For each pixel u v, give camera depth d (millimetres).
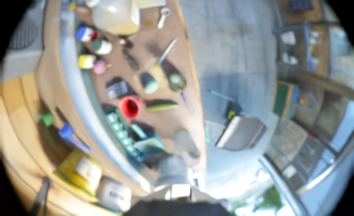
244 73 1345
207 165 2342
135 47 373
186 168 632
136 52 385
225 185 3671
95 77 399
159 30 348
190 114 559
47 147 95
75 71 270
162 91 487
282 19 630
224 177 3024
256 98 1580
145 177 747
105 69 393
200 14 898
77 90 294
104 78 413
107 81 424
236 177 3357
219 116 1661
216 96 1491
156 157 700
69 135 127
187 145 666
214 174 2707
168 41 380
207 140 737
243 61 1252
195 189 109
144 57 403
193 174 825
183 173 561
